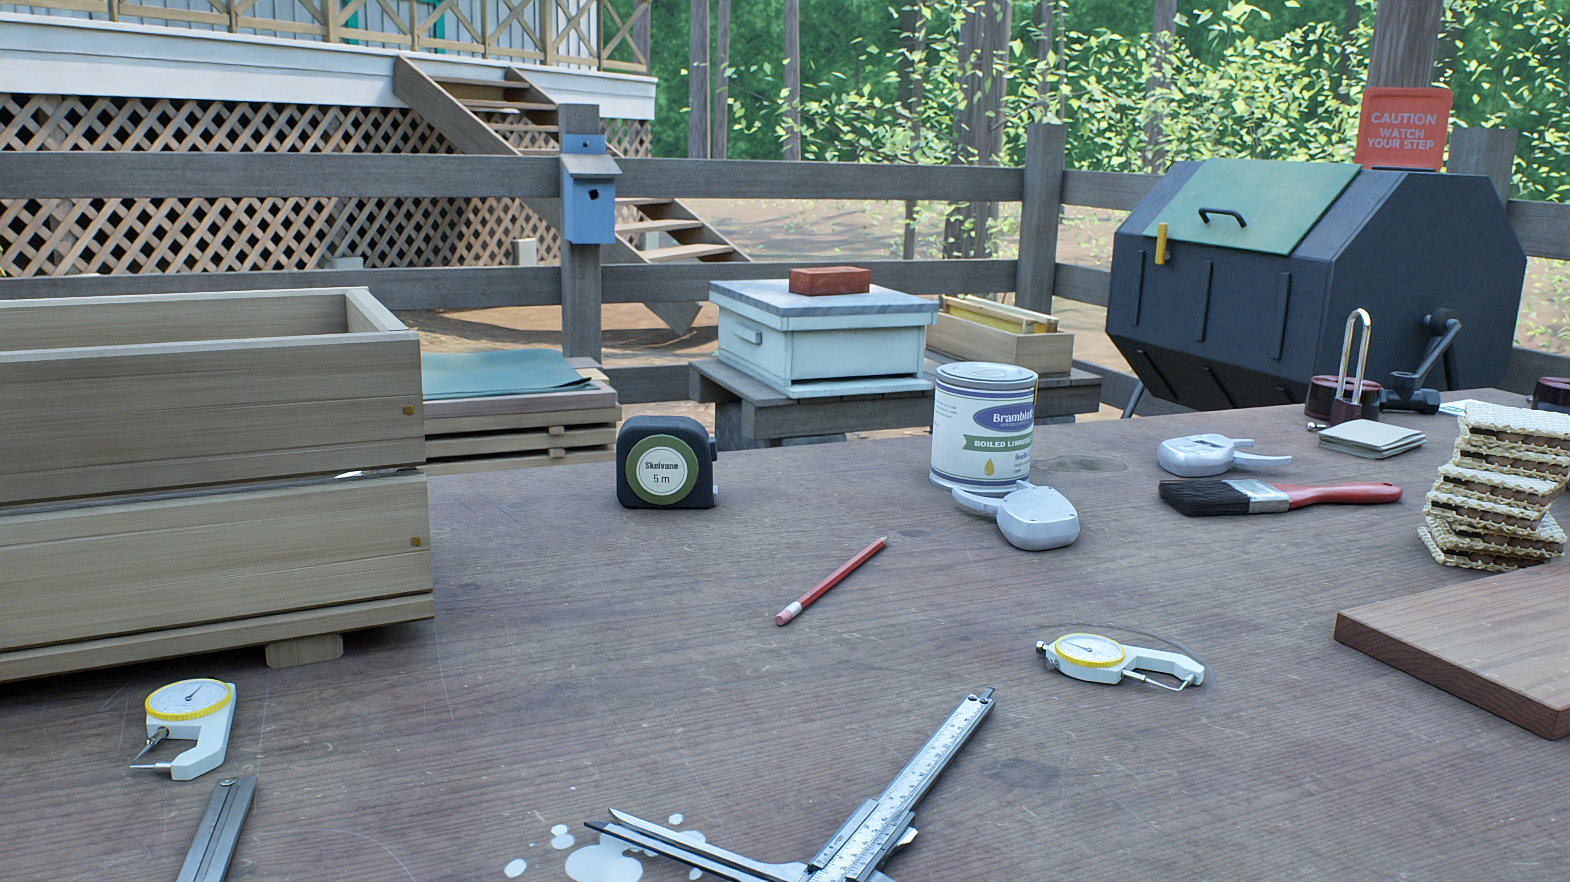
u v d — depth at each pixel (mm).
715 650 656
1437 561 832
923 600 737
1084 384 3304
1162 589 767
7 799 481
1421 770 543
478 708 580
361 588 620
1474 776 538
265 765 519
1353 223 1991
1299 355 2046
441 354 2995
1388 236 1999
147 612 572
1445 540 826
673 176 3469
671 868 457
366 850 460
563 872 452
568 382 2817
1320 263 1987
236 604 591
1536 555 794
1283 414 1302
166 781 502
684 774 526
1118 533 877
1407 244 2023
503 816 488
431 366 2953
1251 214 2189
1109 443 1148
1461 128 2442
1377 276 2011
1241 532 887
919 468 1038
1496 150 2400
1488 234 2106
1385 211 1981
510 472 987
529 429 2797
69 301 689
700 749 548
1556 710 568
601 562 785
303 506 596
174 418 557
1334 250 1977
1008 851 474
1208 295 2240
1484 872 464
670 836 470
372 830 474
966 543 845
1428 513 817
